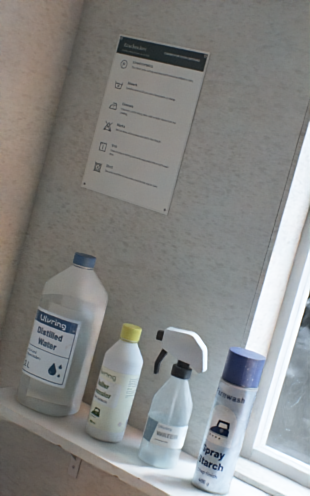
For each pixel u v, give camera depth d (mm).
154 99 1886
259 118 1756
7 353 2079
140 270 1891
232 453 1634
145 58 1903
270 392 1824
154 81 1888
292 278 1800
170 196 1856
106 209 1944
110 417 1745
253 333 1758
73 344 1796
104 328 1934
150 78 1894
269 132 1743
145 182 1890
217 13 1816
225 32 1804
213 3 1822
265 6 1758
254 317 1745
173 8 1873
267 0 1757
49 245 2025
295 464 1798
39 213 2044
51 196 2028
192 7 1848
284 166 1723
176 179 1850
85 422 1835
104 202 1948
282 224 1727
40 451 2015
